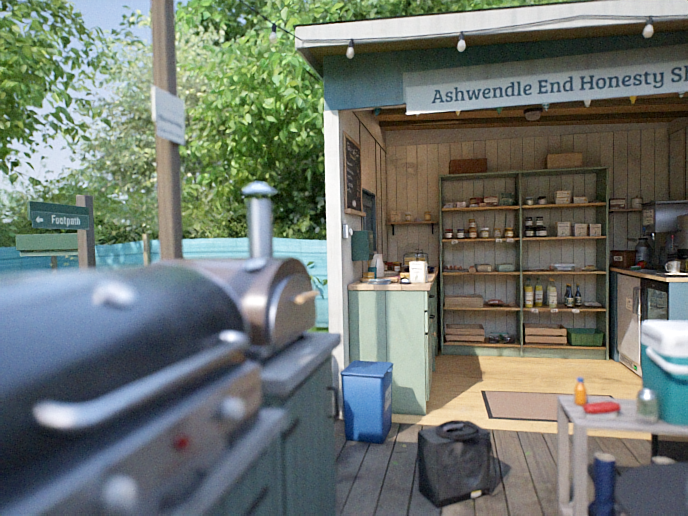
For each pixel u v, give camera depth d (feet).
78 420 1.909
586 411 5.789
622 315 14.068
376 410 9.084
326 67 10.132
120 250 30.302
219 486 2.956
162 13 6.142
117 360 2.417
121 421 2.453
